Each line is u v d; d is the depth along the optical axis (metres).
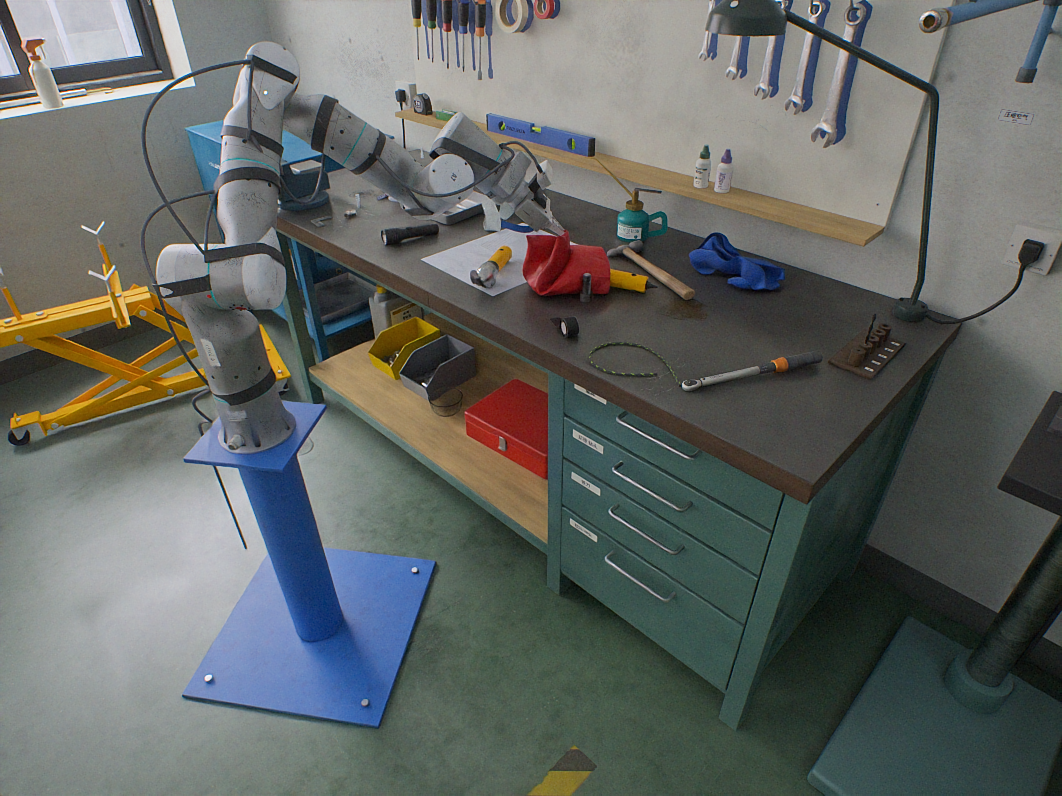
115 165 2.831
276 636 1.831
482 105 2.275
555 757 1.575
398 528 2.168
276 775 1.545
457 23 2.192
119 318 2.271
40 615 1.903
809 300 1.596
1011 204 1.359
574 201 2.150
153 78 2.991
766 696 1.692
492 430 2.147
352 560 2.046
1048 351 1.425
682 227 1.947
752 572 1.353
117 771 1.551
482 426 2.174
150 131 2.873
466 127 1.395
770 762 1.559
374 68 2.633
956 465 1.676
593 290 1.607
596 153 2.006
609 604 1.773
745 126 1.664
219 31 2.904
